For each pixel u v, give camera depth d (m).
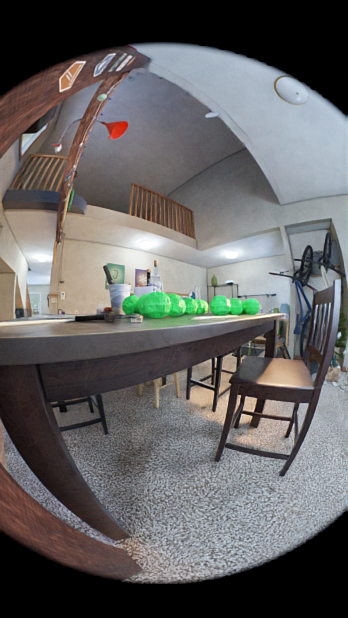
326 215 1.153
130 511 0.288
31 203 1.301
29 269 4.121
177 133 1.856
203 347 0.327
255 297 3.882
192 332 0.199
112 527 0.119
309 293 1.923
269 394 0.506
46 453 0.109
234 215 2.661
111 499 0.348
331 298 0.384
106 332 0.130
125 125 0.573
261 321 0.411
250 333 0.524
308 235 1.765
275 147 0.722
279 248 2.818
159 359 0.251
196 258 4.233
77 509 0.097
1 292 2.204
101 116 1.158
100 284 3.083
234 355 2.860
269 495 0.247
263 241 2.663
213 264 4.725
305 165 0.734
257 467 0.479
